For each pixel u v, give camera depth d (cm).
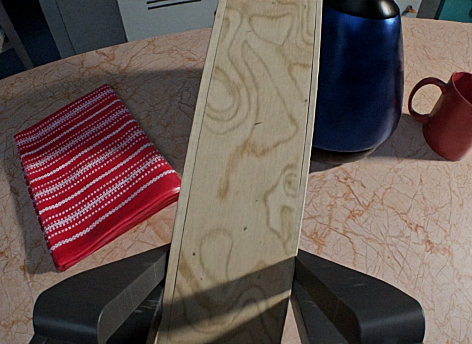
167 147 38.5
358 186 35.2
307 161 12.5
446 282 28.3
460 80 34.6
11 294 27.8
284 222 12.1
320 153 33.4
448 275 28.7
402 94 30.6
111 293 7.6
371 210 33.5
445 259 29.8
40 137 38.4
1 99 45.3
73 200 33.2
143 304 11.1
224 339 11.5
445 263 29.5
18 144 36.6
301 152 12.5
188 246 12.0
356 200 34.2
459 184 35.1
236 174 12.4
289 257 11.9
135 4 65.5
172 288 11.8
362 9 23.3
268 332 11.5
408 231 31.9
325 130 30.3
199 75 46.0
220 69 13.0
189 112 41.7
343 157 33.4
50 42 207.2
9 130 41.1
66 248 29.1
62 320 6.4
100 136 38.3
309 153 12.5
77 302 6.8
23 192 35.0
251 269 11.9
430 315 26.6
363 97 27.6
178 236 12.1
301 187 12.3
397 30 25.0
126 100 43.4
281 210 12.2
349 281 8.9
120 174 35.0
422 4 84.0
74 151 37.1
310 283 10.0
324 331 10.2
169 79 45.6
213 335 11.5
